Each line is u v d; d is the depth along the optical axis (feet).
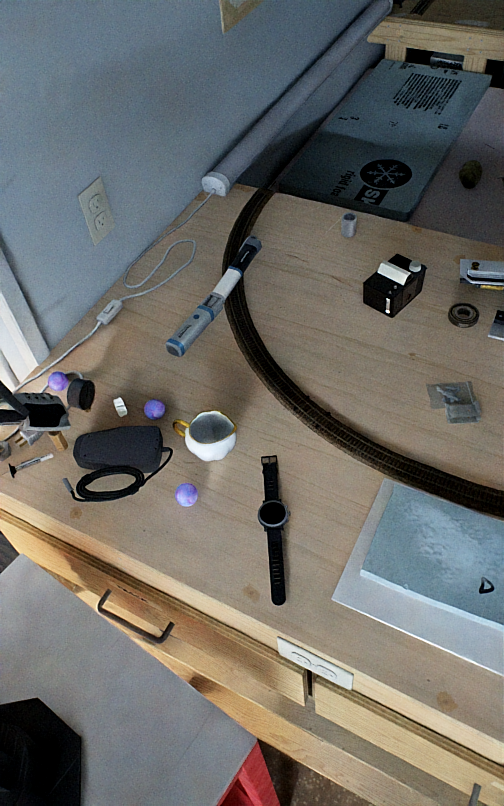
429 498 3.184
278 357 3.950
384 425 3.574
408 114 6.486
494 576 2.913
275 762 5.624
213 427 3.567
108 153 4.024
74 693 2.994
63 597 3.293
